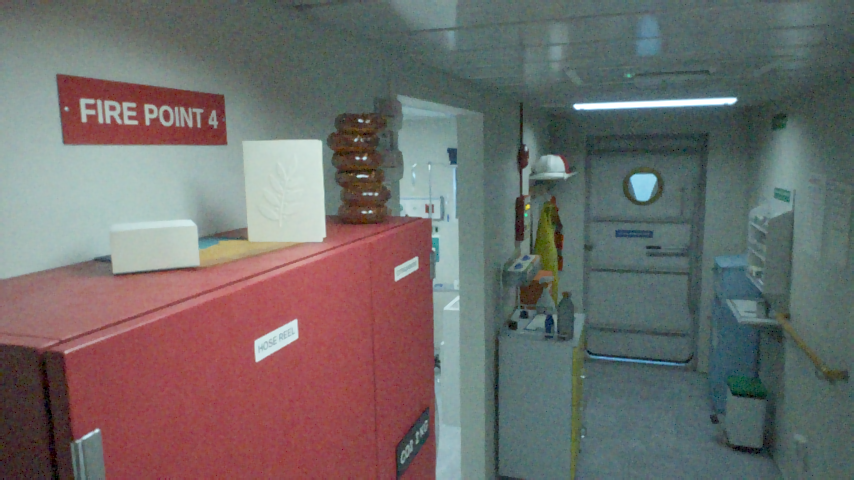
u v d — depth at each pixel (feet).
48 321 1.518
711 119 15.097
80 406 1.346
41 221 2.197
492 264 9.727
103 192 2.454
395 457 3.255
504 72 7.030
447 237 17.749
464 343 9.266
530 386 9.957
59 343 1.364
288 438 2.196
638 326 16.836
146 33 2.647
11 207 2.088
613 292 16.918
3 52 2.046
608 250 16.795
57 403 1.327
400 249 3.235
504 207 10.546
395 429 3.243
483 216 8.881
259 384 2.010
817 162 9.557
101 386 1.398
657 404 14.173
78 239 2.348
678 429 12.905
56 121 2.243
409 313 3.401
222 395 1.825
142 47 2.627
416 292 3.506
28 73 2.133
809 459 9.501
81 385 1.347
